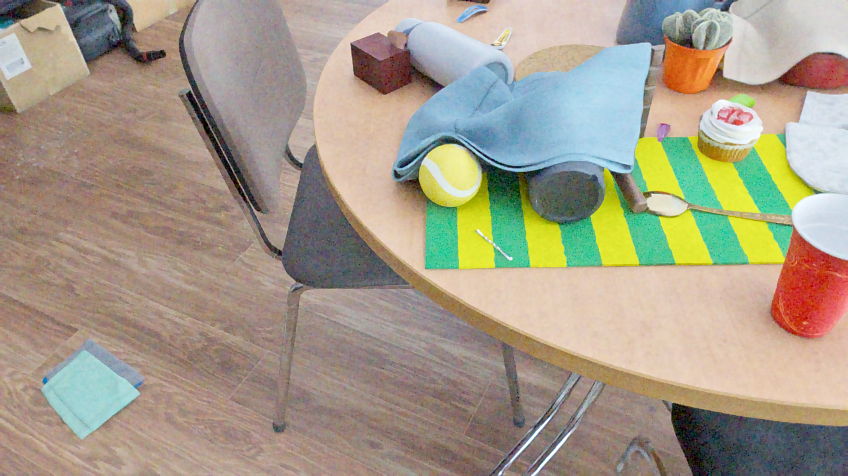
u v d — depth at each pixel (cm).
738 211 67.3
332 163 77.4
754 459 75.4
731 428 78.2
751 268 62.0
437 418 134.4
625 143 65.8
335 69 94.6
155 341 152.5
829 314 52.9
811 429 78.5
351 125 83.4
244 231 180.2
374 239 67.8
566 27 101.8
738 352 54.9
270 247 110.6
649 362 54.5
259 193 94.0
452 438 130.9
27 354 151.2
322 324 154.3
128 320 157.7
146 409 138.8
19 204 193.2
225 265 170.5
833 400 51.2
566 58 92.3
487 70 76.8
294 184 195.2
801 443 77.1
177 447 131.9
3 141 219.0
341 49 99.3
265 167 96.4
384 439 131.3
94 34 253.8
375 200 71.9
